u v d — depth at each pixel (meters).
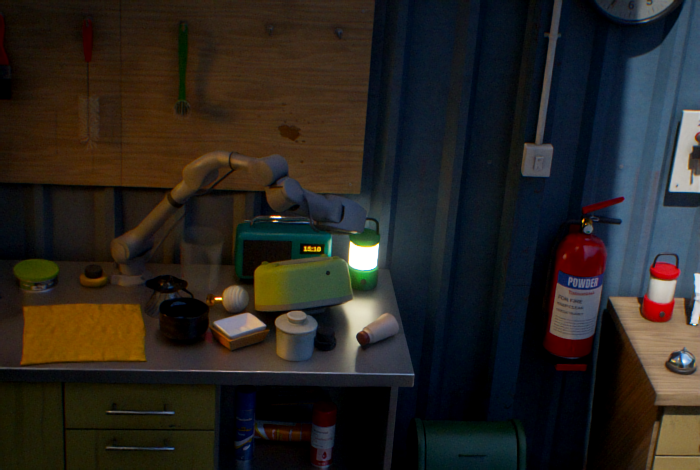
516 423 4.439
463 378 4.693
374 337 4.013
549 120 4.166
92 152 4.140
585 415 4.815
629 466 4.426
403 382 3.928
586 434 4.852
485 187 4.379
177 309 4.002
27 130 4.087
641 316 4.468
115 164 4.165
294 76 4.101
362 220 3.975
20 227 4.267
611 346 4.691
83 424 3.911
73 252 4.324
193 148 4.169
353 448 4.278
